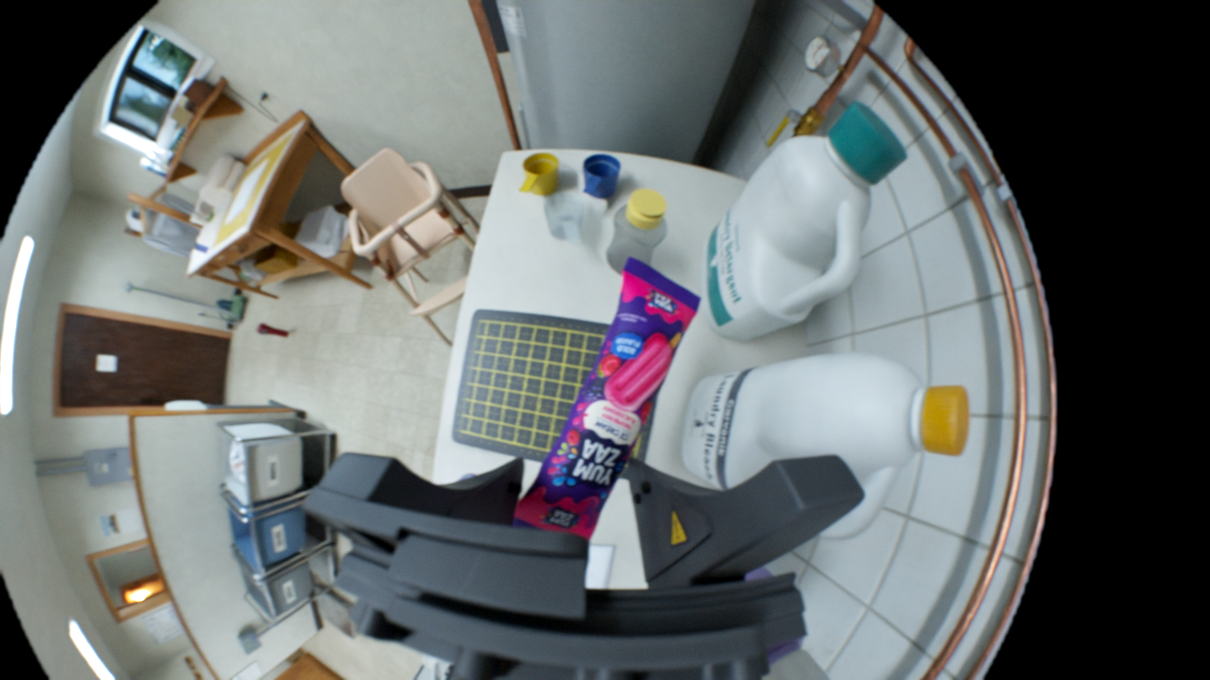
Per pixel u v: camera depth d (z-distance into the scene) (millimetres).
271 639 1168
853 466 81
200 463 869
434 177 574
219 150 535
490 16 181
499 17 184
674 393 314
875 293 125
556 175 309
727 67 154
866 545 111
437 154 972
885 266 101
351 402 1537
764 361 279
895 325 103
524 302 359
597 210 331
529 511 139
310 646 1928
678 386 313
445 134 838
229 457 1032
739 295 212
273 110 470
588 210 334
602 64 211
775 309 180
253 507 1033
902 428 51
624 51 174
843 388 86
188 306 1458
